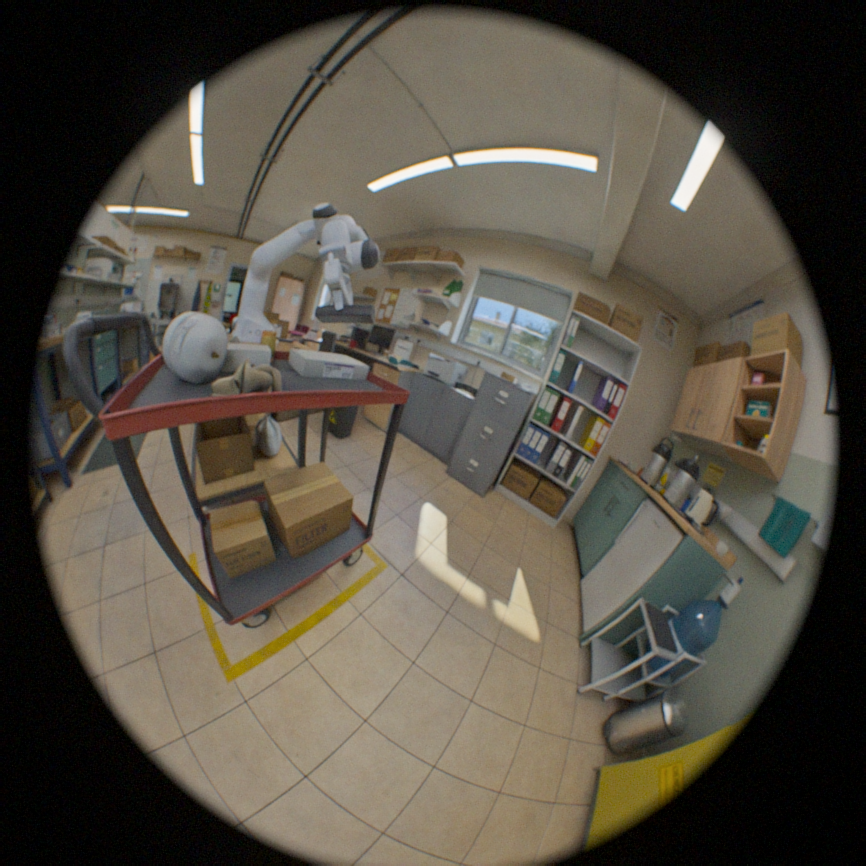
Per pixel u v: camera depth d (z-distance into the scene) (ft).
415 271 7.768
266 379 0.828
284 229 6.750
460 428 6.422
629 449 4.751
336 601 2.116
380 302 9.297
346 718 0.853
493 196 3.596
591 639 1.979
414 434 7.449
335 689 1.113
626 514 3.089
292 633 1.450
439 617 2.443
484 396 5.438
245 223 4.324
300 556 1.917
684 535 1.340
